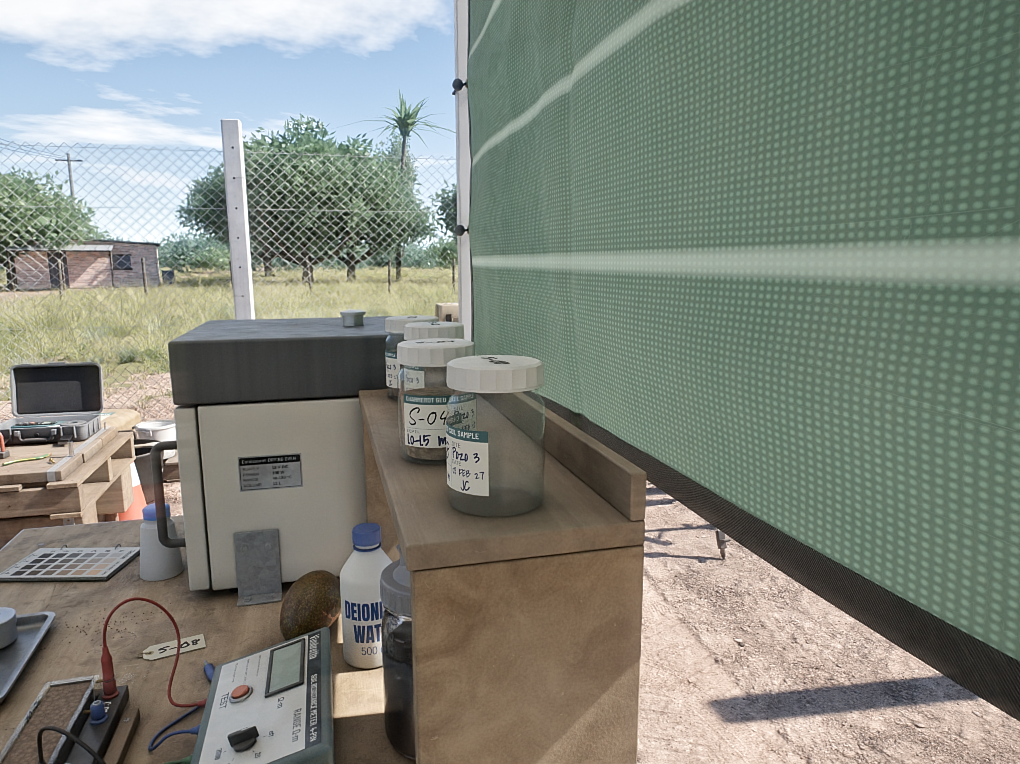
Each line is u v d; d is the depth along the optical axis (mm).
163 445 979
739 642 2362
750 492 496
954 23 315
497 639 469
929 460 345
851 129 377
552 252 858
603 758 507
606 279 691
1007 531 313
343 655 846
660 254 583
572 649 485
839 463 406
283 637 900
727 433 512
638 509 480
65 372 3057
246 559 996
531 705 484
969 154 313
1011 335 300
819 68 397
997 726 1934
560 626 480
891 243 357
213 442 961
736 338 486
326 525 1021
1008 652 323
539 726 489
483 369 471
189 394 942
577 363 828
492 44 1116
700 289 528
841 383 395
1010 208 297
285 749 601
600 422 774
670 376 580
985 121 304
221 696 702
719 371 507
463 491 491
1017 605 315
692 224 533
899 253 353
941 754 1826
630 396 669
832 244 398
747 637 2396
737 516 515
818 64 398
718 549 3122
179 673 822
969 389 320
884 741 1876
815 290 413
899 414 358
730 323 492
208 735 646
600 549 479
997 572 322
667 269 574
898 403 357
